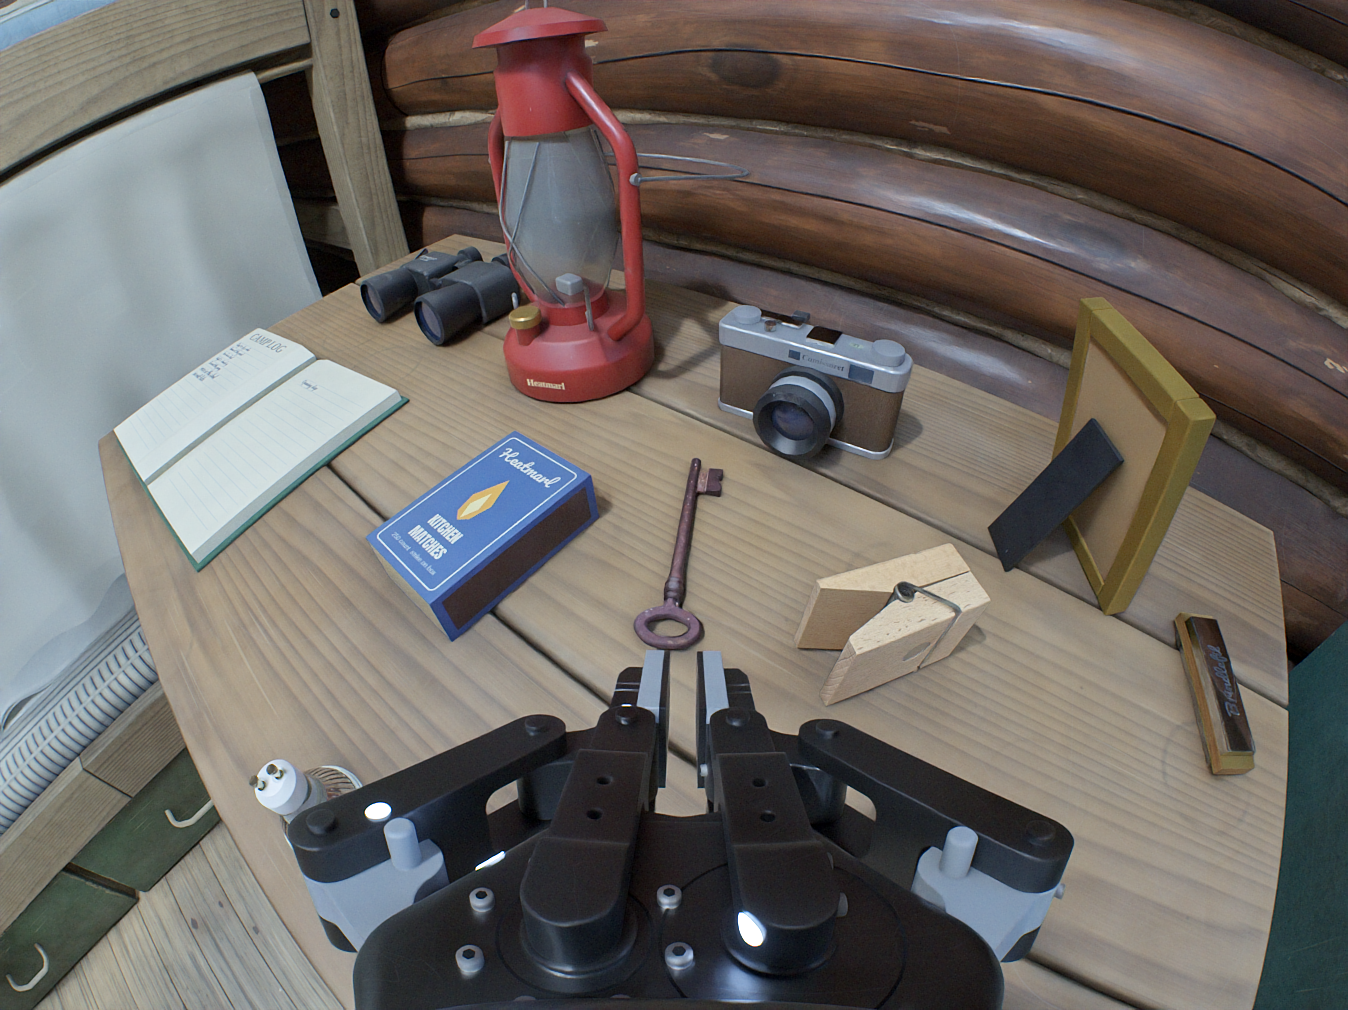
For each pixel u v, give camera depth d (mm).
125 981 609
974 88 328
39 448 992
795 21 368
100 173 865
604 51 482
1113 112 273
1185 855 186
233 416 456
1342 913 153
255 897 815
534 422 431
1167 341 341
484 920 61
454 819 87
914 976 51
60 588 786
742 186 502
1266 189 229
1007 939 62
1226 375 319
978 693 264
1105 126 285
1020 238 383
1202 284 310
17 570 793
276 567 332
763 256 589
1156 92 244
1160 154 271
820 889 59
